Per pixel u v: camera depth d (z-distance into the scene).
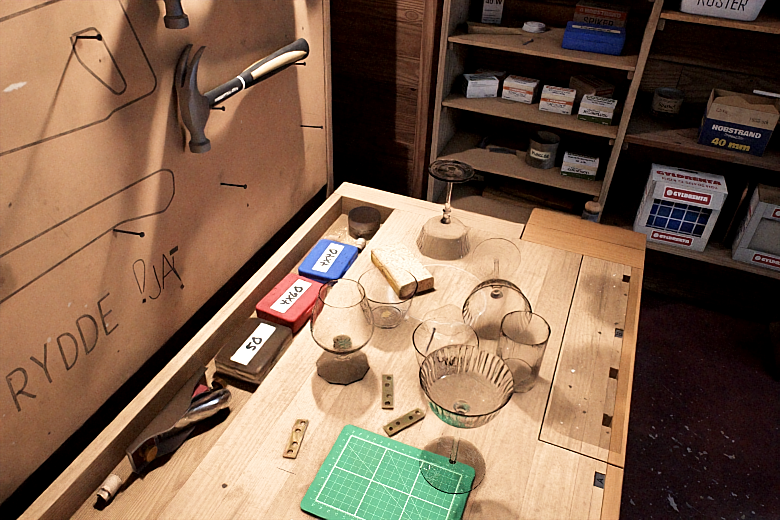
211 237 0.958
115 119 0.710
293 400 0.837
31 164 0.620
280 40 1.002
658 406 1.906
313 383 0.863
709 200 1.776
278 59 0.958
